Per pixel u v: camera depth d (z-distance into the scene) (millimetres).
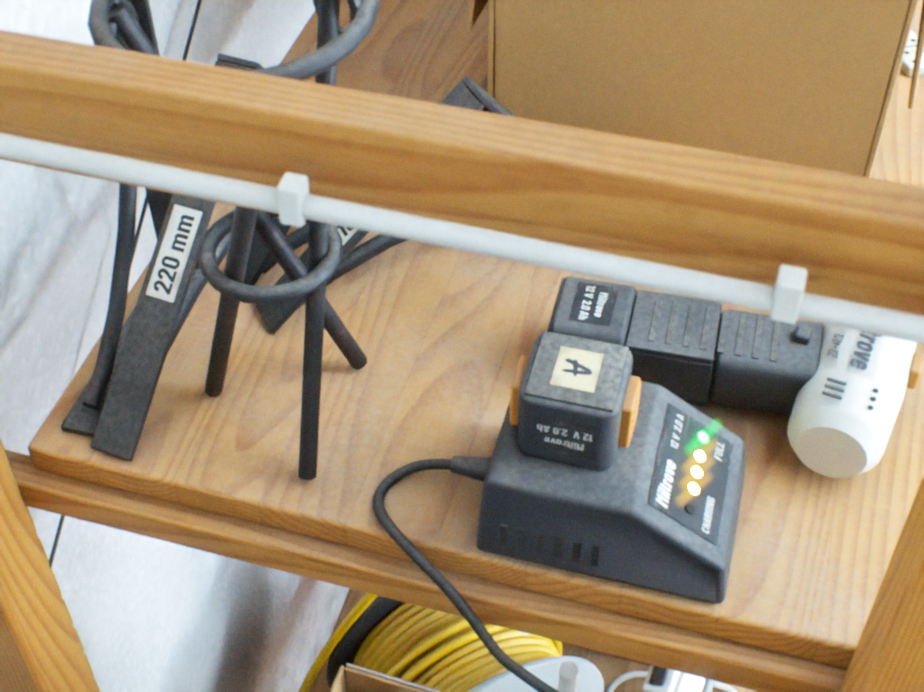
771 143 780
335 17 577
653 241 423
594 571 638
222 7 971
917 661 516
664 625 647
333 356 747
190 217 704
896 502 672
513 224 435
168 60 452
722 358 685
